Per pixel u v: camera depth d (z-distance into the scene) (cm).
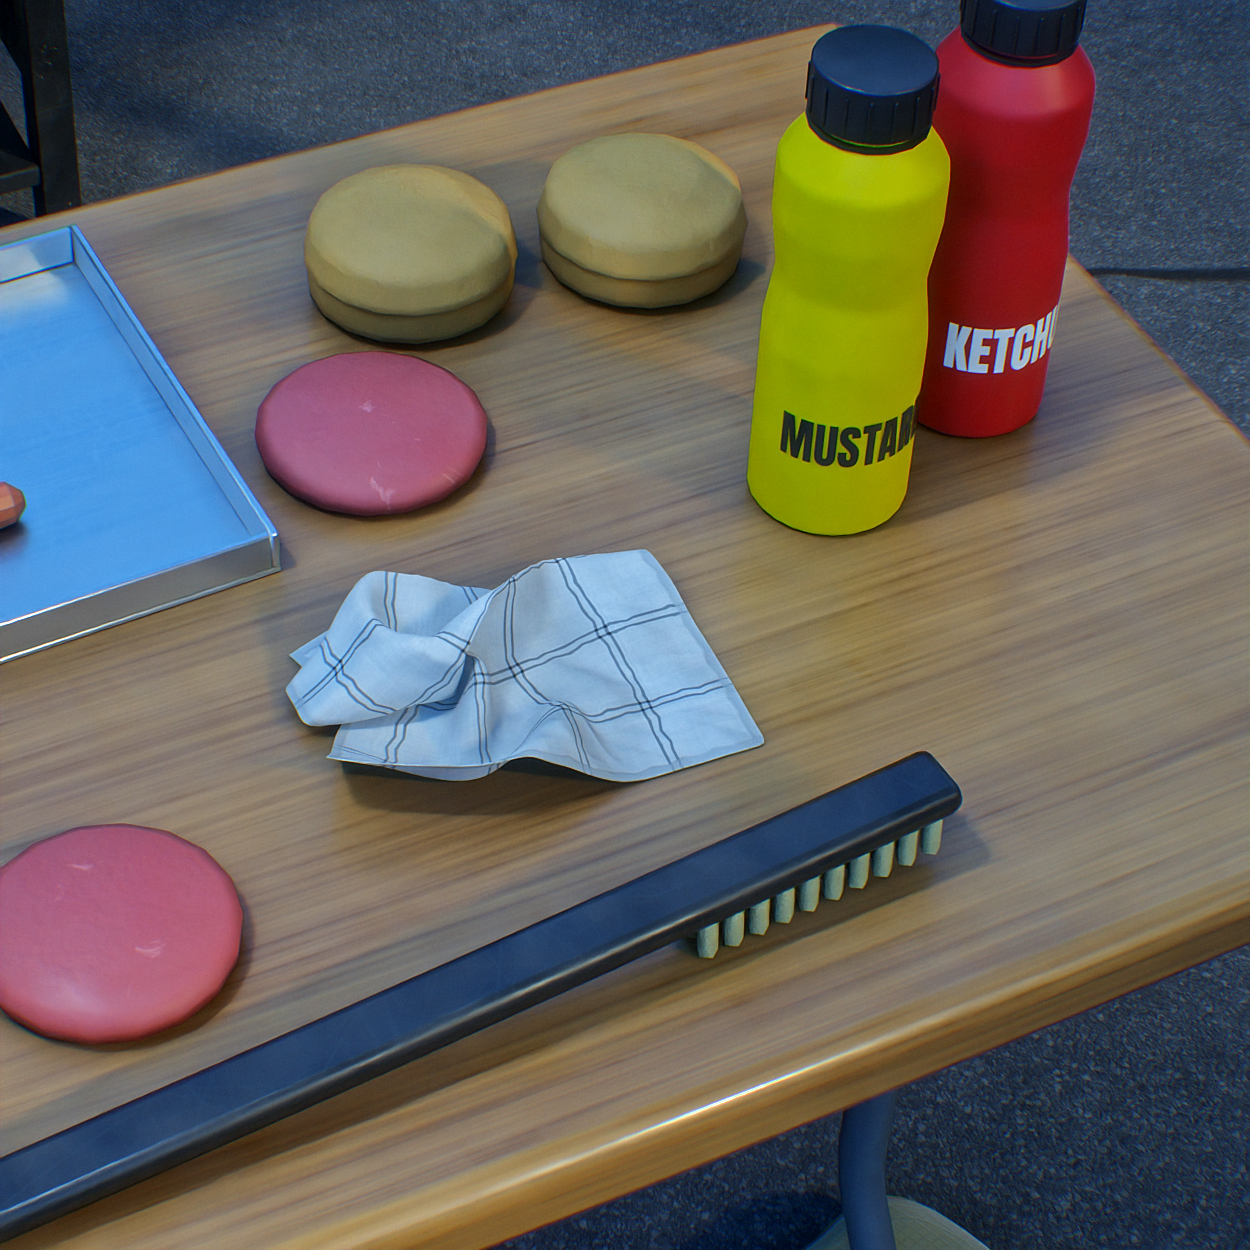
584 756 113.0
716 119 146.8
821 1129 192.4
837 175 112.2
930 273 124.4
